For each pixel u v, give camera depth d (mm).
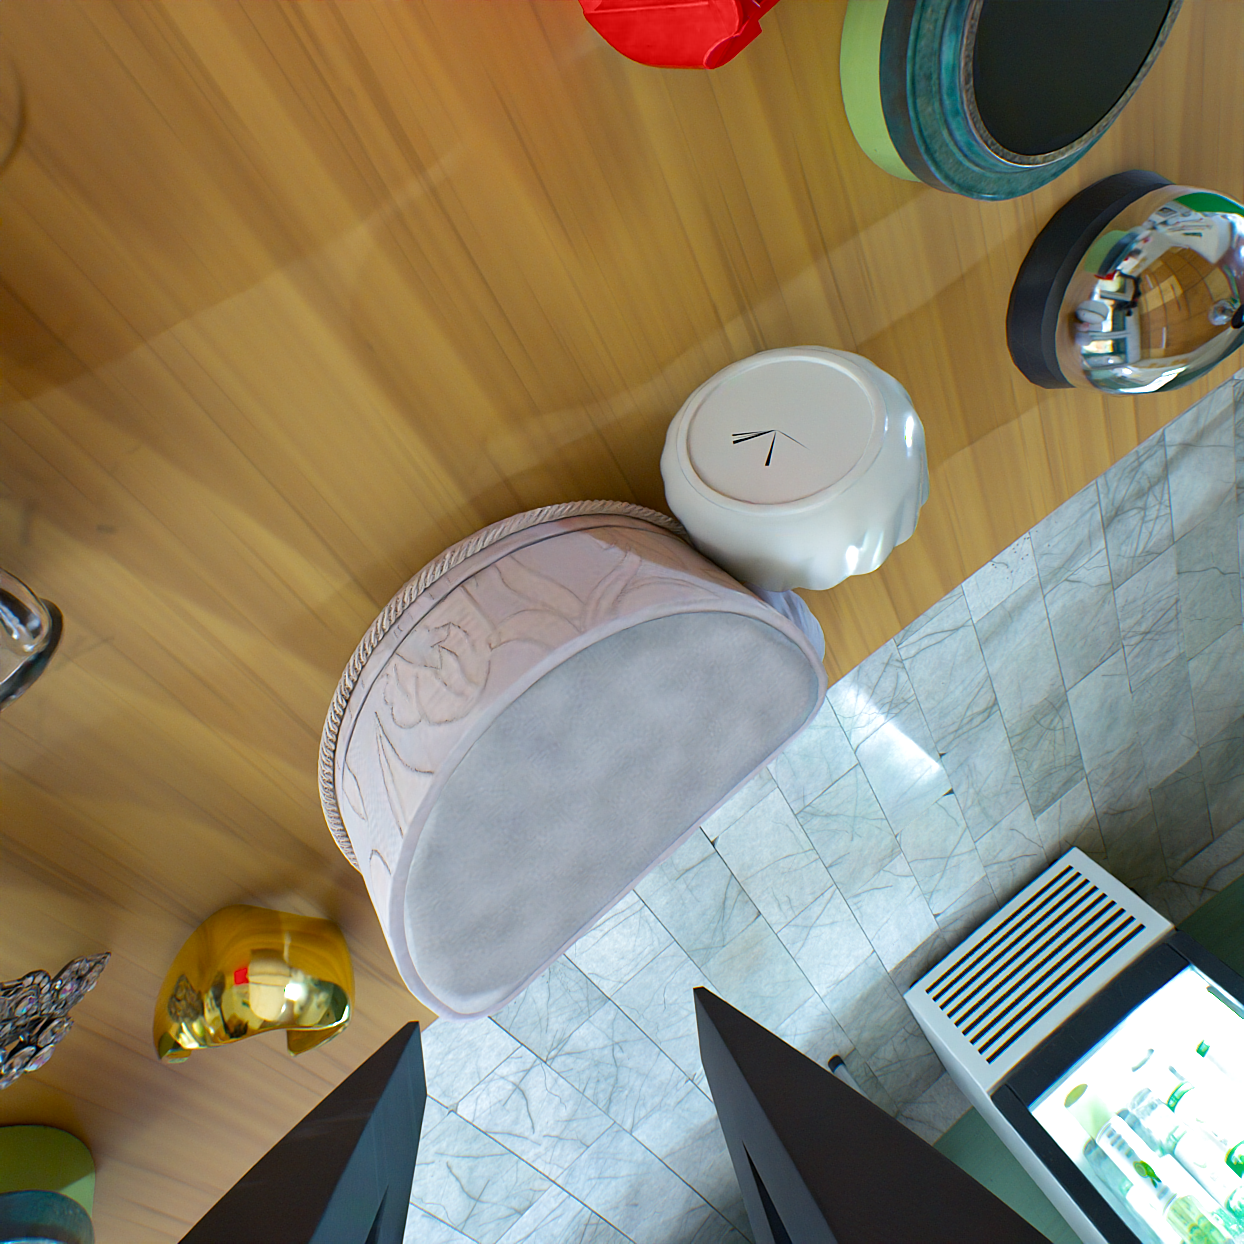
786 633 259
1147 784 2517
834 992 2263
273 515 263
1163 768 2517
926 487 271
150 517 249
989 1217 83
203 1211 370
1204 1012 2318
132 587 255
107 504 242
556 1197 2069
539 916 255
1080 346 341
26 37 197
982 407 378
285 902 326
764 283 305
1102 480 1861
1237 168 381
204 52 211
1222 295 321
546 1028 1815
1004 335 366
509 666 223
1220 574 2211
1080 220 341
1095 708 2237
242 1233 91
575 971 1782
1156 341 328
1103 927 2263
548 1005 1788
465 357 269
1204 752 2574
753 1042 111
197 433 245
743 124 277
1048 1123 2209
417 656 245
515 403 283
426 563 293
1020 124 270
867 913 2180
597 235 271
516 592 243
